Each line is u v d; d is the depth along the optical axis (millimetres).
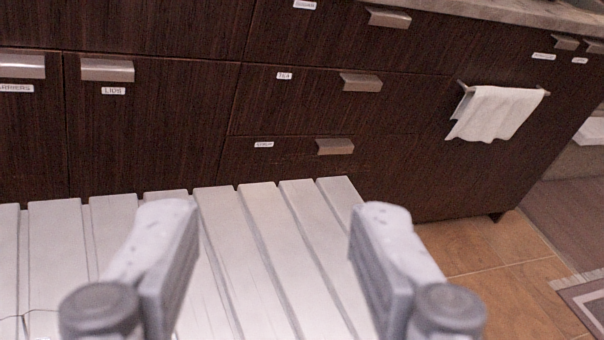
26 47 745
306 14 891
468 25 1071
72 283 427
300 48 940
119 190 1018
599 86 1466
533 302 1641
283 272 507
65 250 451
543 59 1263
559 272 1812
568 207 2209
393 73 1087
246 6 834
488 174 1586
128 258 83
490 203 1744
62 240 459
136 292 73
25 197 937
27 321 401
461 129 1254
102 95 847
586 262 1913
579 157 2307
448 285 79
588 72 1389
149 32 799
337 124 1134
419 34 1033
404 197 1483
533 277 1745
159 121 933
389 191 1427
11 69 721
